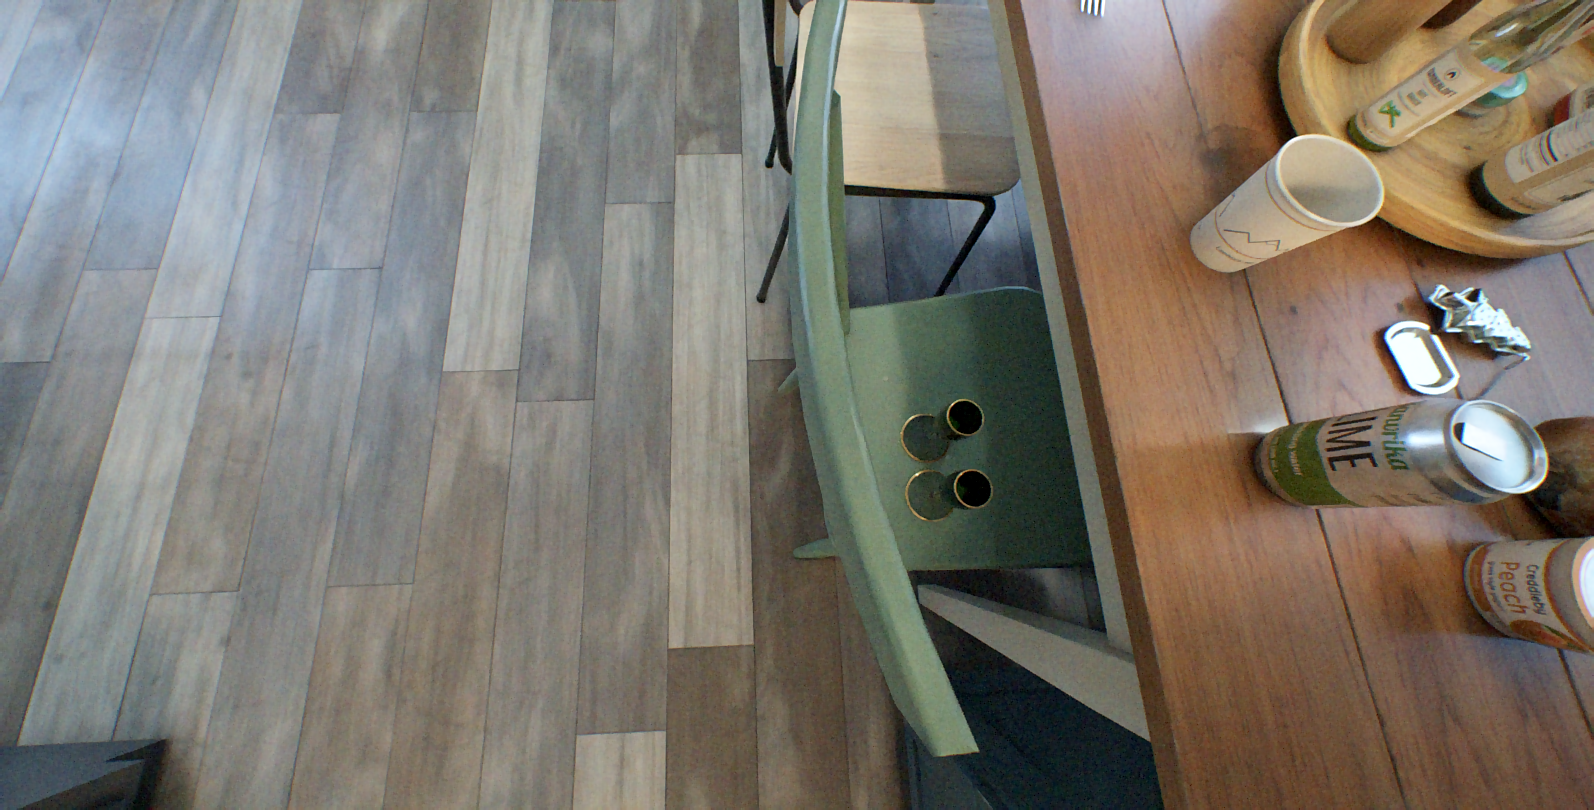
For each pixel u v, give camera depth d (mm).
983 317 747
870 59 870
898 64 869
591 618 1047
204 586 1046
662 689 1016
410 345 1188
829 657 1038
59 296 1200
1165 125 491
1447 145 459
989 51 880
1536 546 360
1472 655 374
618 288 1237
